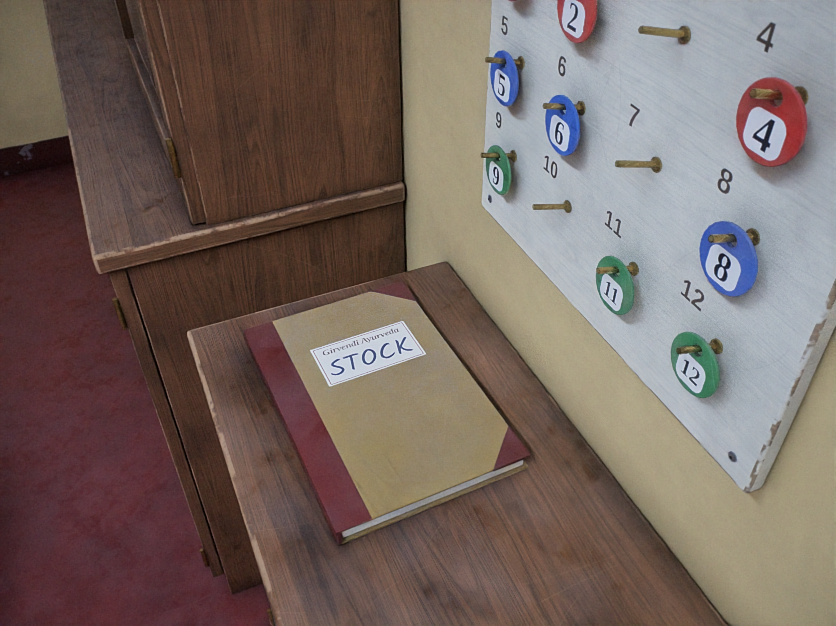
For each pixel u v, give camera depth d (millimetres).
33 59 2494
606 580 647
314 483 700
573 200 633
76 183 2635
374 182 1041
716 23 438
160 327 1043
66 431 1797
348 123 972
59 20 1530
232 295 1059
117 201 1025
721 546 603
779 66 406
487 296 903
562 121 584
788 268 438
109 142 1148
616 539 676
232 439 766
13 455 1744
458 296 931
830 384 456
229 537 1373
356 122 975
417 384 793
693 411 559
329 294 936
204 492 1276
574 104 581
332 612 627
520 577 650
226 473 1269
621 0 510
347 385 793
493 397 806
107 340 2033
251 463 743
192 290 1028
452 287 945
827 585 504
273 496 714
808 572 518
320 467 713
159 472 1705
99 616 1452
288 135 948
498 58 638
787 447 504
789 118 388
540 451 751
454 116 852
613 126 555
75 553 1554
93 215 1000
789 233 430
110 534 1586
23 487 1677
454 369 809
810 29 383
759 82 400
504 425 750
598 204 601
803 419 484
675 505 648
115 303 990
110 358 1981
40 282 2222
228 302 1063
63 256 2317
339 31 895
